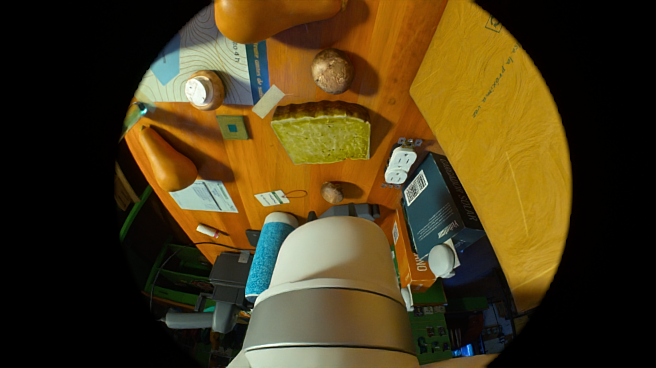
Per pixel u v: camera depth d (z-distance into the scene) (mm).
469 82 137
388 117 274
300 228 125
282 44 207
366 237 110
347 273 90
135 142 296
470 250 2636
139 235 2508
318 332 60
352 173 354
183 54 205
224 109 264
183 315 361
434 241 262
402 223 402
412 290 368
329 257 98
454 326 4920
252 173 355
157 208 1971
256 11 138
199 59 212
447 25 171
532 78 85
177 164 285
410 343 70
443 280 3592
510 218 94
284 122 245
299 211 440
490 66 117
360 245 105
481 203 113
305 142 282
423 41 203
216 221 476
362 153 312
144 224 2252
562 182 69
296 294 72
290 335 60
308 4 153
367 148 300
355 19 190
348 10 184
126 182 1327
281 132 262
